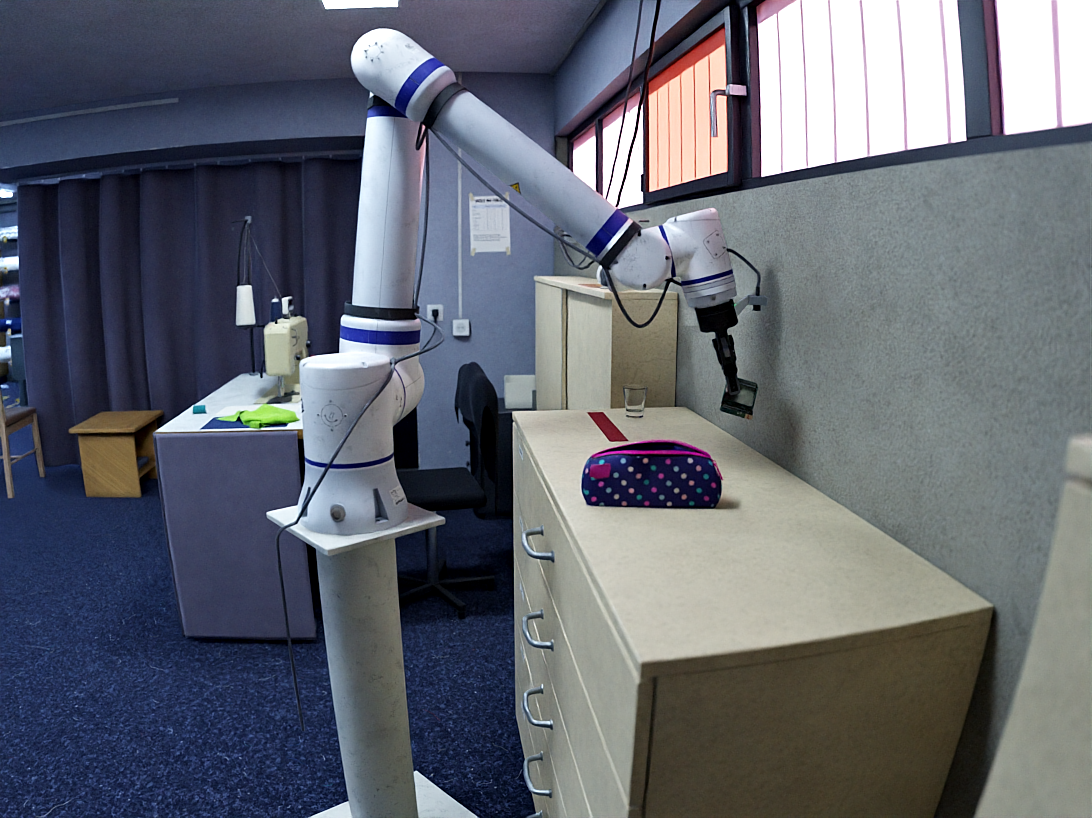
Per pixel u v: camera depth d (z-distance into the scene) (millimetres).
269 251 4463
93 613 2647
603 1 2637
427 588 2969
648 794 758
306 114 3873
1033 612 714
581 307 2428
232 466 2411
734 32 1641
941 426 913
